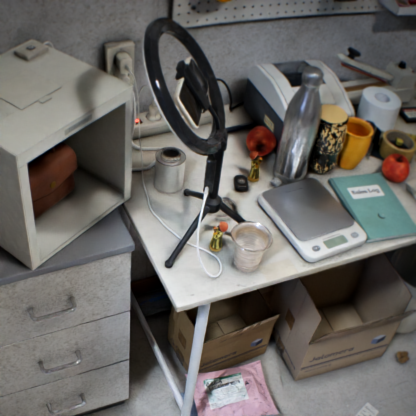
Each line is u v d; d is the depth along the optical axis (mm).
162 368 1843
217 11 1433
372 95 1568
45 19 1325
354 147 1444
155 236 1366
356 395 1978
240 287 1283
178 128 1019
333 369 2027
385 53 1735
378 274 1979
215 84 1182
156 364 2045
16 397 1660
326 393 1983
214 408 1837
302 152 1391
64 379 1673
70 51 1414
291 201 1404
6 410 1692
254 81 1554
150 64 983
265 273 1307
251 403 1831
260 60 1619
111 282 1432
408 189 1468
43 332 1485
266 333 1972
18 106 1153
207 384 1879
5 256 1326
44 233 1360
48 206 1390
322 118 1366
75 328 1517
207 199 1288
